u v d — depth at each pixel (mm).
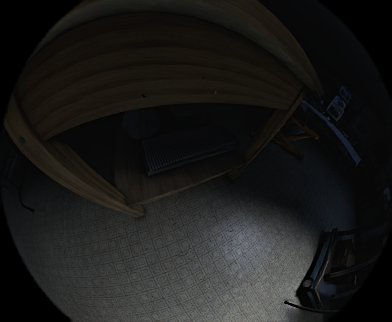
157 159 435
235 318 258
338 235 457
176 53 92
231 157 633
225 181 838
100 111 103
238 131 1329
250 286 402
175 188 457
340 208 871
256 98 214
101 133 906
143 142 473
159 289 350
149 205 625
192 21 63
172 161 446
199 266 467
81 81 62
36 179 387
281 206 778
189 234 570
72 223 400
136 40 62
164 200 665
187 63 108
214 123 833
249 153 582
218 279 429
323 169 1350
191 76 126
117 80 87
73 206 463
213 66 123
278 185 912
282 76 176
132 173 456
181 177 494
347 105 1403
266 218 698
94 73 65
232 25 65
